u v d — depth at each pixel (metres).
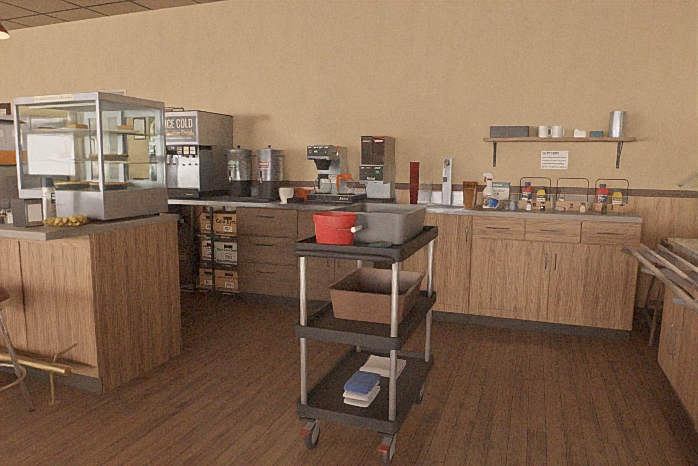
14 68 6.056
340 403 2.209
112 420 2.414
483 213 3.750
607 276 3.528
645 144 3.877
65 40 5.724
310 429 2.142
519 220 3.687
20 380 2.380
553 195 4.127
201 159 4.605
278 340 3.565
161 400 2.633
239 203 4.368
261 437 2.290
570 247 3.585
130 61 5.443
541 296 3.693
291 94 4.842
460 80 4.295
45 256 2.691
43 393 2.678
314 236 2.218
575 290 3.612
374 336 1.971
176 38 5.208
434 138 4.431
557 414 2.520
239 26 4.944
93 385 2.702
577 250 3.571
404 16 4.389
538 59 4.066
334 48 4.641
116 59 5.504
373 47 4.516
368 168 4.230
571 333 3.723
